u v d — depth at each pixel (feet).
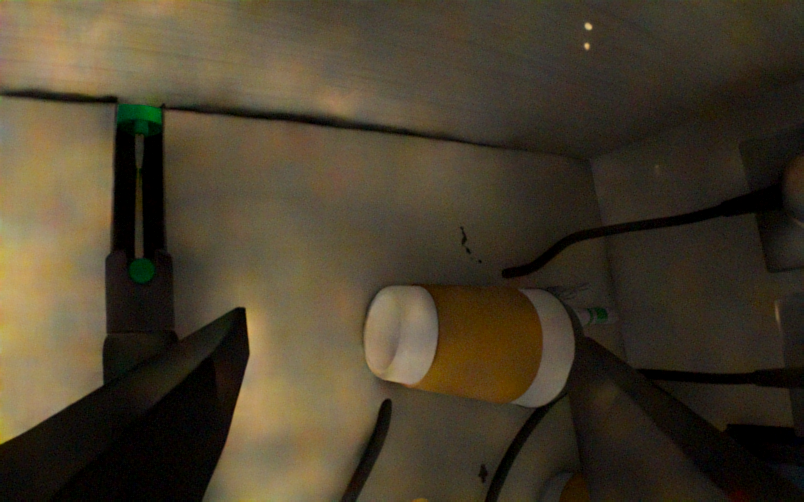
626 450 0.198
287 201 0.772
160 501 0.178
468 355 0.694
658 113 1.053
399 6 0.570
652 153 1.223
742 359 1.052
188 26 0.546
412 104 0.861
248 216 0.730
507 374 0.723
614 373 0.217
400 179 0.909
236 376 0.246
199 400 0.201
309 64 0.677
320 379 0.745
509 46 0.697
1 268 0.536
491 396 0.752
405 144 0.932
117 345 0.527
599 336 1.165
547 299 0.810
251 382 0.685
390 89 0.791
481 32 0.651
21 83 0.589
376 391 0.795
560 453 1.013
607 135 1.173
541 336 0.742
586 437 0.233
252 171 0.747
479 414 0.908
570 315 0.796
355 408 0.768
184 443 0.192
